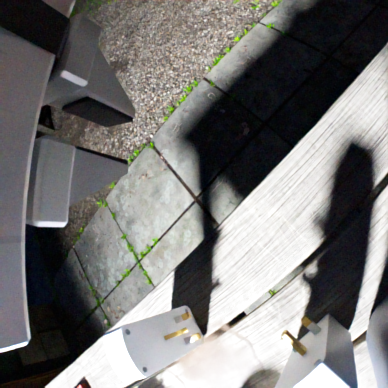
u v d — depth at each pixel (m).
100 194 1.499
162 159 1.272
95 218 1.482
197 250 0.261
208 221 1.086
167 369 0.258
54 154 0.061
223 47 1.189
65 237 1.642
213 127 1.140
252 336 0.217
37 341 1.367
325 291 0.192
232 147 1.076
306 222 0.210
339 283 0.187
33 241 1.943
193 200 1.144
